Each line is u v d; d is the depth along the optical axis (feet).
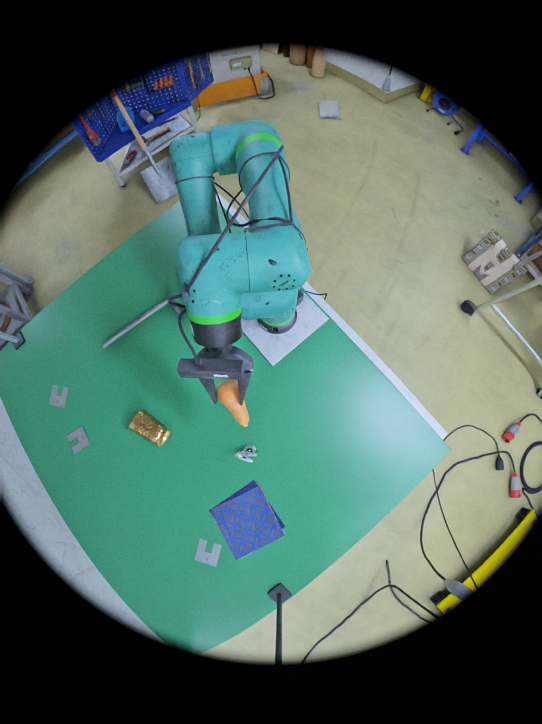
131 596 2.723
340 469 3.008
